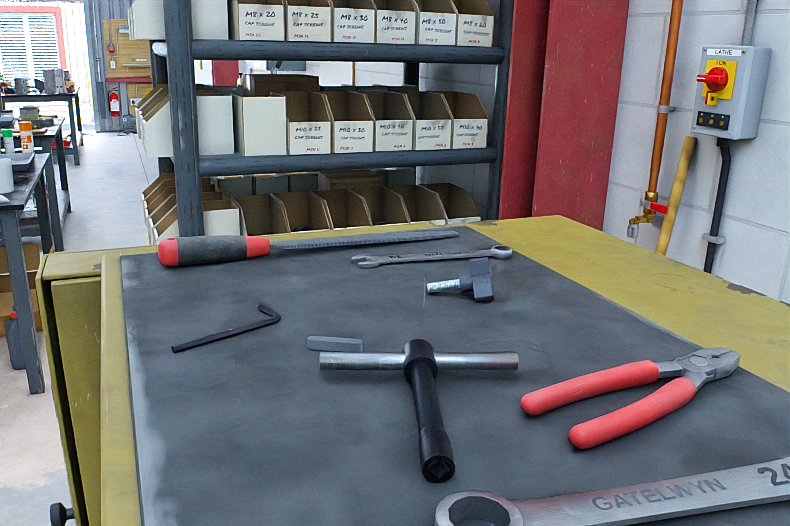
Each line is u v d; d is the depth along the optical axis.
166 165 2.257
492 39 1.869
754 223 1.272
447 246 0.723
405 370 0.418
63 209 5.240
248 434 0.364
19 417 2.712
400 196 2.000
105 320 0.515
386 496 0.317
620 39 1.536
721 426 0.383
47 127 5.004
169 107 1.636
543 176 1.567
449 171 2.439
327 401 0.401
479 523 0.300
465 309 0.549
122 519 0.299
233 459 0.342
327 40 1.684
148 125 1.629
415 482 0.328
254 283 0.595
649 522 0.302
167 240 0.624
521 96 1.647
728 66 1.211
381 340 0.487
